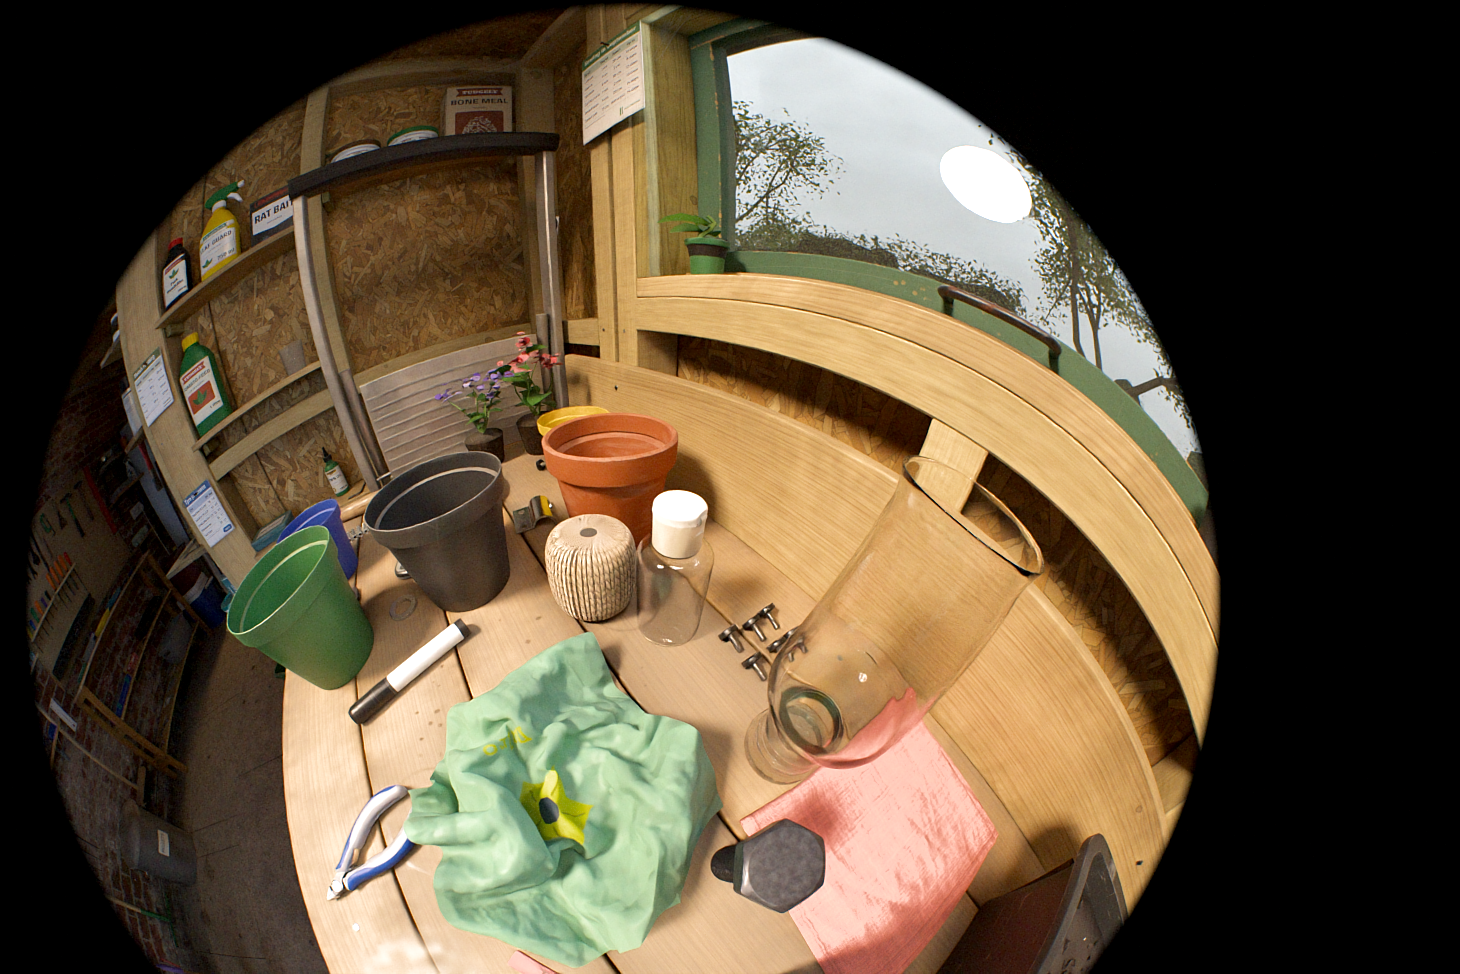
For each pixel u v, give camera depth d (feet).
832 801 0.589
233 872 1.441
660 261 0.925
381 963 0.323
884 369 0.529
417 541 0.722
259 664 3.911
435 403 1.534
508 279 1.819
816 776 0.614
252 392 1.178
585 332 1.511
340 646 0.757
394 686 0.788
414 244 1.226
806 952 0.373
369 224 0.892
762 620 0.965
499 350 1.536
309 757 0.651
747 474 1.036
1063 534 0.353
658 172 0.591
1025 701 0.400
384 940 0.369
